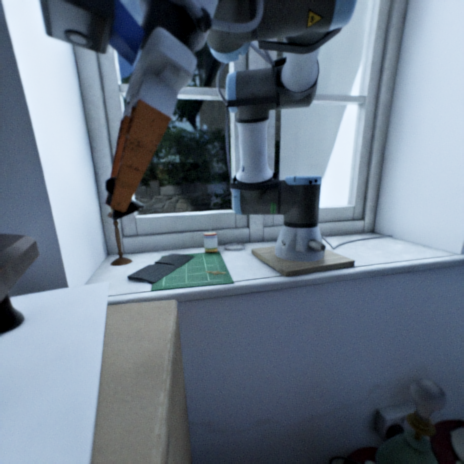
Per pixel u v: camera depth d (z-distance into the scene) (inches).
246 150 22.02
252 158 22.25
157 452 6.41
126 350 10.19
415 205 31.31
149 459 6.20
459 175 26.44
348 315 25.69
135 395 8.04
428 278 26.88
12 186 16.27
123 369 9.16
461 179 26.29
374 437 31.98
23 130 15.64
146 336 11.07
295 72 15.82
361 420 30.56
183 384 14.97
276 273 23.03
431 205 29.42
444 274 27.25
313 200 23.37
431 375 31.30
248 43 13.20
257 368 24.80
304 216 23.68
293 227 24.37
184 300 19.94
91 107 25.88
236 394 25.07
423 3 28.86
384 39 31.43
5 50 14.54
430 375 31.25
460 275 27.83
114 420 7.22
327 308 24.82
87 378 8.70
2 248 9.21
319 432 29.41
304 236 23.96
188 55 7.30
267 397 26.12
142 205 9.59
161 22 8.14
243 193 24.23
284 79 17.56
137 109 7.67
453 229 27.38
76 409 7.53
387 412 30.10
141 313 13.00
